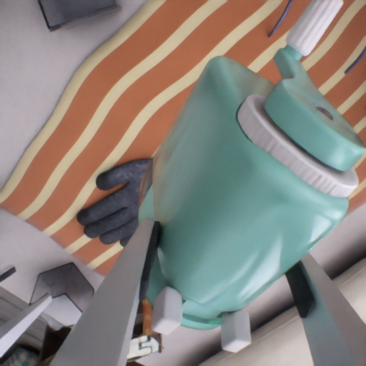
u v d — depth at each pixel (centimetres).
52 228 49.4
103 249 52.6
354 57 41.9
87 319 6.2
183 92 41.9
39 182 45.3
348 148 7.3
